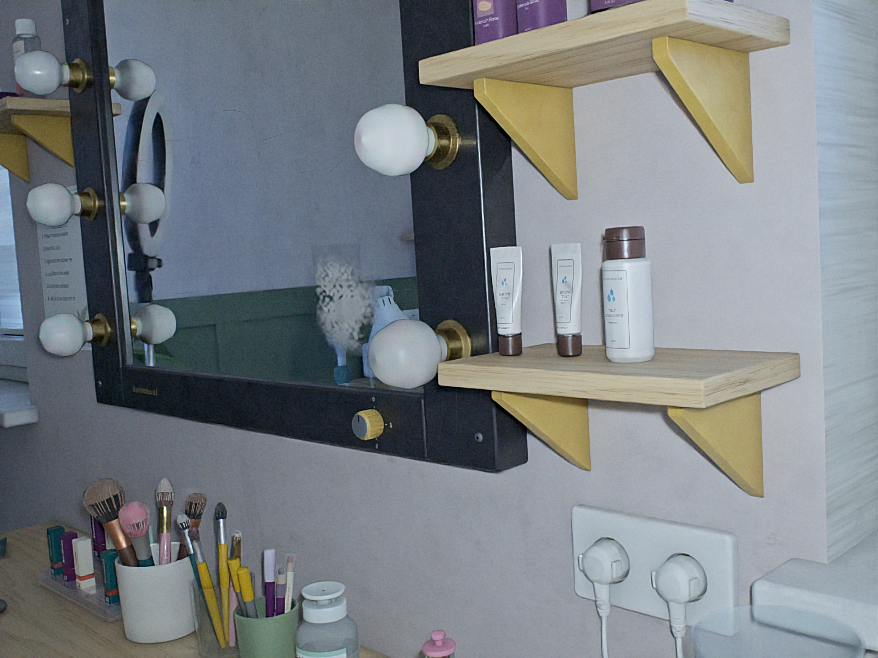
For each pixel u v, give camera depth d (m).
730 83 0.644
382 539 1.014
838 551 0.674
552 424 0.763
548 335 0.821
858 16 0.683
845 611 0.594
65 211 1.281
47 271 1.576
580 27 0.601
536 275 0.824
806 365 0.658
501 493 0.881
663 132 0.719
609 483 0.791
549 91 0.753
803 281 0.653
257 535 1.193
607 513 0.784
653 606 0.759
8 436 1.796
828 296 0.653
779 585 0.629
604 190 0.763
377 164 0.769
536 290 0.825
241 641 0.970
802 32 0.635
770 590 0.630
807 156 0.642
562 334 0.715
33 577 1.353
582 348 0.764
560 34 0.613
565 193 0.780
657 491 0.757
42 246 1.581
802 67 0.637
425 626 0.979
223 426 1.224
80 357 1.521
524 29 0.680
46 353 1.620
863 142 0.692
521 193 0.826
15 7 1.567
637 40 0.598
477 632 0.924
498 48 0.652
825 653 0.669
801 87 0.639
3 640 1.125
